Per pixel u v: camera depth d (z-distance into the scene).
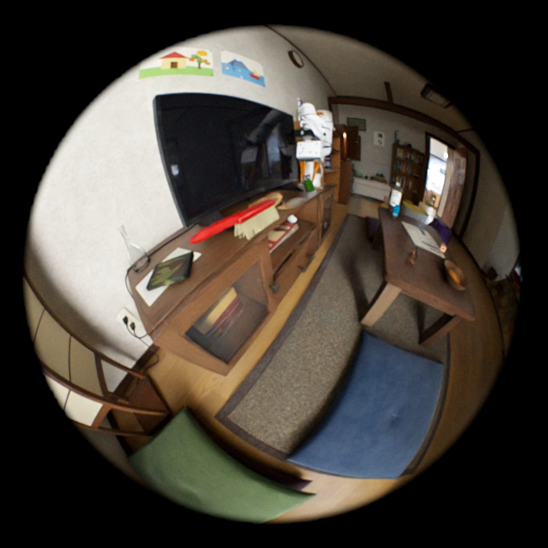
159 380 0.416
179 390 0.400
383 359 0.367
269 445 0.251
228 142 0.318
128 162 0.210
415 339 0.421
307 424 0.302
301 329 0.587
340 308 0.634
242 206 0.576
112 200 0.226
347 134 1.060
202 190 0.337
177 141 0.202
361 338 0.481
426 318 0.470
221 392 0.415
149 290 0.249
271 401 0.383
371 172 2.010
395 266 0.345
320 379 0.423
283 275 0.557
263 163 0.483
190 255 0.307
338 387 0.386
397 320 0.521
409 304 0.562
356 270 0.800
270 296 0.510
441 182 2.687
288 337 0.567
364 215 1.442
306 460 0.167
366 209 1.604
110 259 0.285
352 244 0.999
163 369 0.461
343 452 0.160
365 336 0.471
